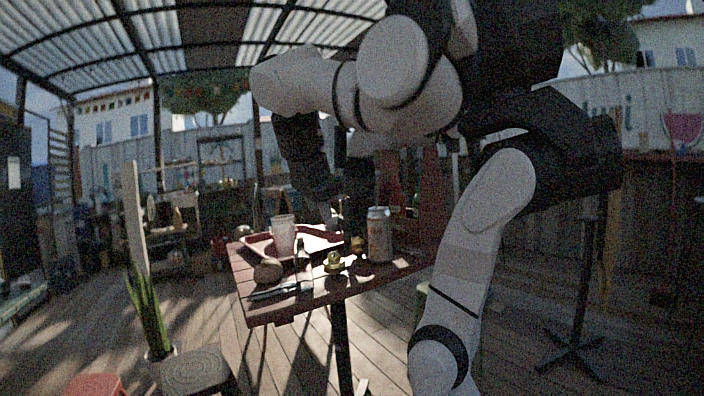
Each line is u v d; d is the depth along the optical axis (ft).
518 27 1.034
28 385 2.311
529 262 8.036
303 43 14.457
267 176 17.644
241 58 15.287
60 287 7.394
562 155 1.114
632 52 17.750
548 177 1.168
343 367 3.172
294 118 1.419
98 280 9.500
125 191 4.214
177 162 13.897
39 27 4.116
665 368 2.047
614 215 2.372
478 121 1.350
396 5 0.747
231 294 8.401
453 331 1.640
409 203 15.166
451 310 1.636
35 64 5.641
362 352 5.205
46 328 4.649
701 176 2.927
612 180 0.967
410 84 0.703
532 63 1.084
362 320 6.427
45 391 2.504
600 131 0.971
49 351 3.732
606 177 0.979
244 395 4.064
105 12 6.069
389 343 5.394
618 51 18.725
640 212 5.024
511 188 1.218
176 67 13.886
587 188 1.073
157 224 14.187
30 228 5.770
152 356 3.773
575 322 3.544
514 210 1.228
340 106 1.010
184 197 13.271
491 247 1.347
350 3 10.665
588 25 21.279
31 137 5.801
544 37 0.986
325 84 1.053
